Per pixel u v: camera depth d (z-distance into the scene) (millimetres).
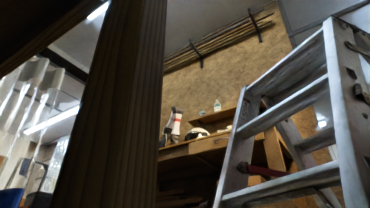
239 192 634
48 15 457
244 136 841
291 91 985
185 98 2906
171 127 2272
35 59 3716
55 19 411
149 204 151
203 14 2979
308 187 476
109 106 175
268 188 554
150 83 193
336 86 528
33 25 494
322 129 5617
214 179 2190
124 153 145
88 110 190
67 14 393
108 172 141
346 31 711
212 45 2939
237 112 931
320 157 1790
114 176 137
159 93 200
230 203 678
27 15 474
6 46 546
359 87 518
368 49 736
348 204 365
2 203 2567
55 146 6354
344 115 464
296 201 1708
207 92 2742
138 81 180
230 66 2726
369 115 498
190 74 3061
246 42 2758
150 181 158
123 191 136
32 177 6128
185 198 2089
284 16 3000
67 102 4750
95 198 137
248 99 984
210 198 2129
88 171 152
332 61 591
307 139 913
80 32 3251
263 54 2537
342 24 737
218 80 2731
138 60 189
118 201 131
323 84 606
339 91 512
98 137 164
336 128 463
